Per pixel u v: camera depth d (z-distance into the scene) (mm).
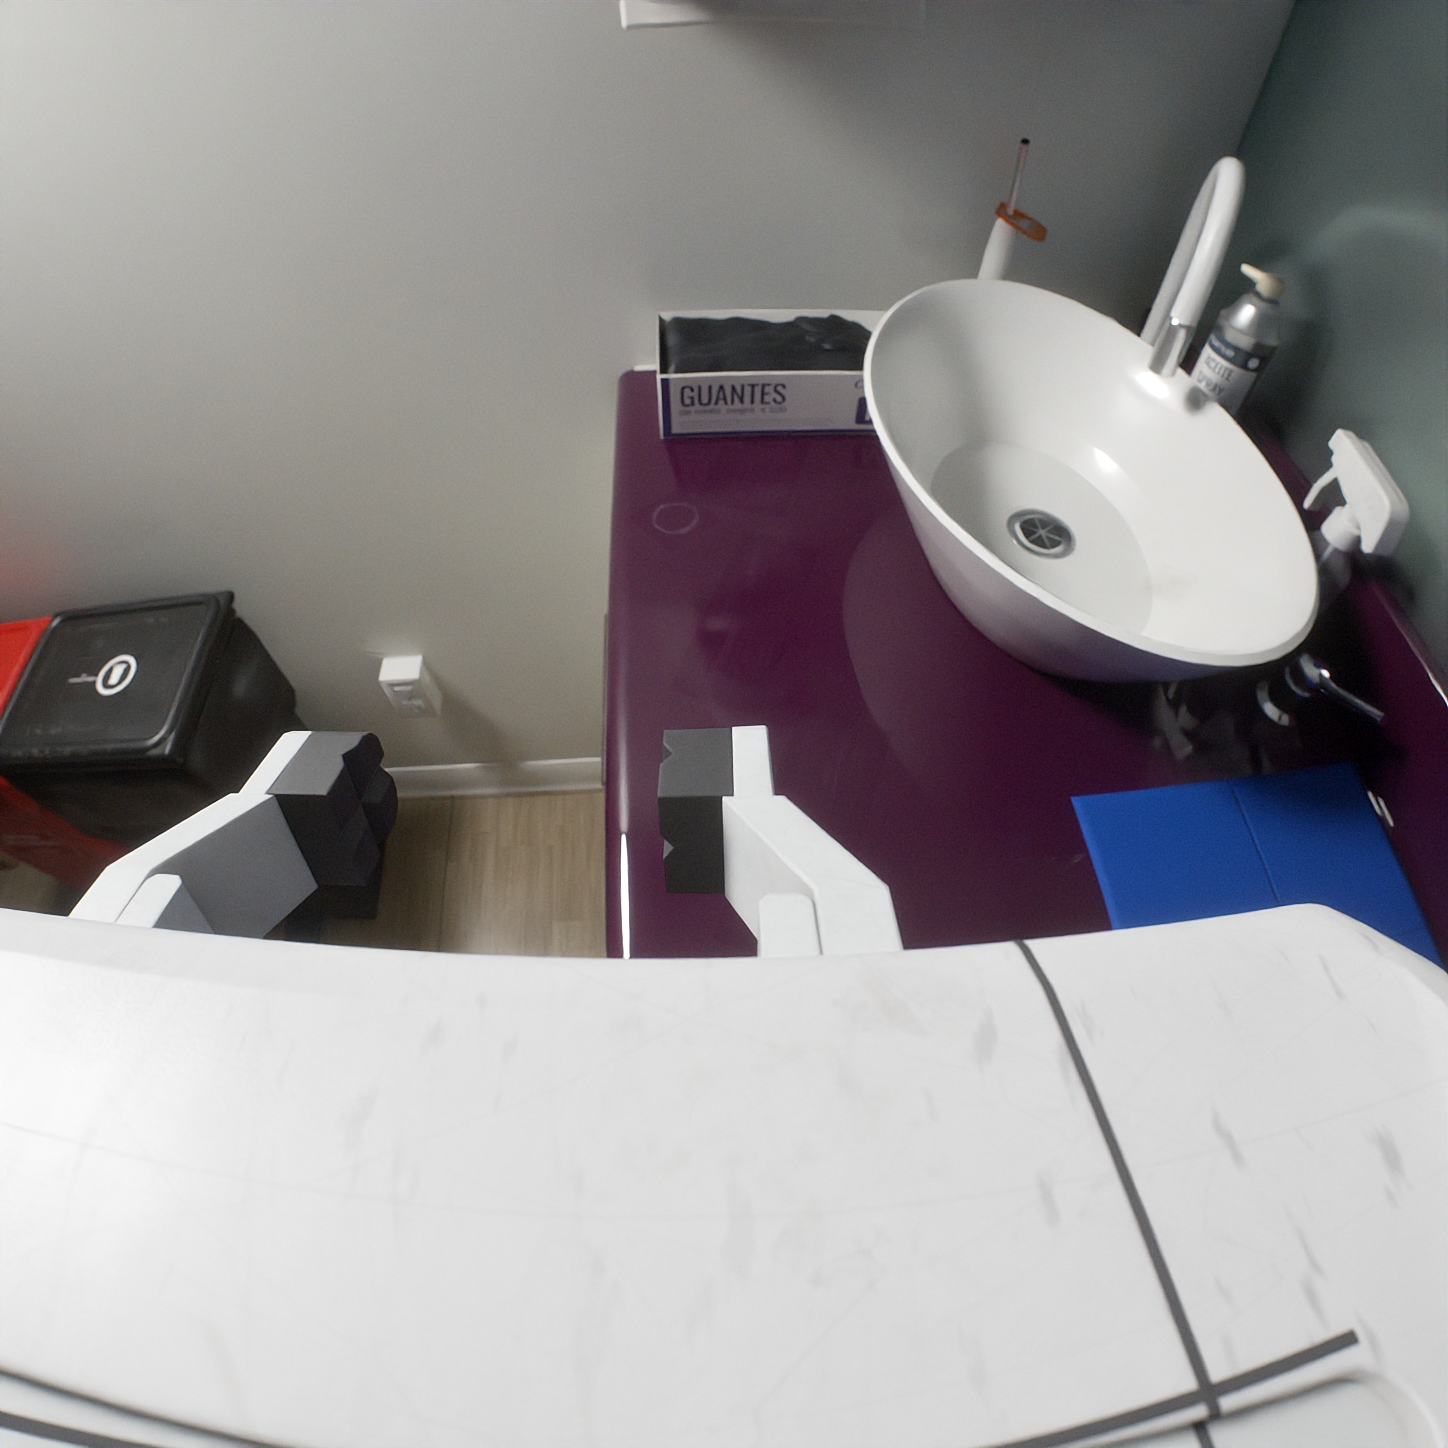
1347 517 429
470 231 588
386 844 1394
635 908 415
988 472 616
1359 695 476
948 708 500
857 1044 51
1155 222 612
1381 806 455
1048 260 653
